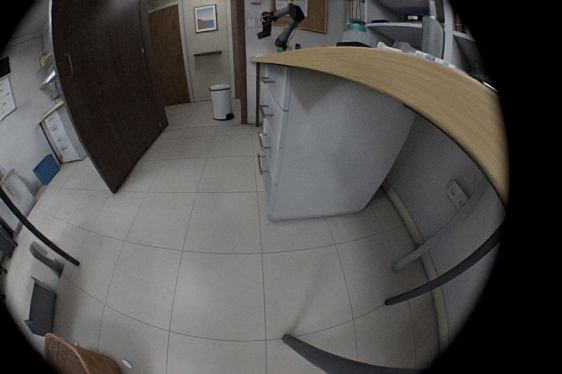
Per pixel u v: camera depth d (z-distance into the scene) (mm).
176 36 1895
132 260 613
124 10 597
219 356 320
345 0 680
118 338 287
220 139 1510
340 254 613
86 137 671
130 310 416
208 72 2432
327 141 474
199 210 873
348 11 745
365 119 404
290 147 497
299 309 456
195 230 773
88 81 583
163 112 1782
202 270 611
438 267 270
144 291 503
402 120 376
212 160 1243
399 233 608
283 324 416
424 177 507
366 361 172
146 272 577
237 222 807
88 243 635
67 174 1240
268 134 707
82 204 879
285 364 278
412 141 592
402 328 205
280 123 456
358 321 344
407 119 367
